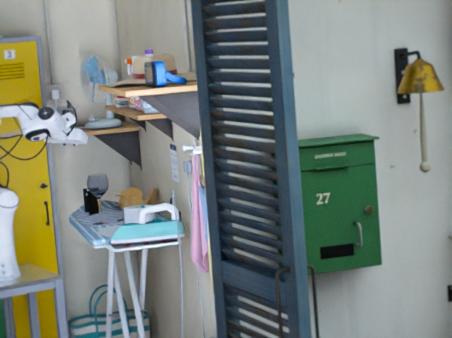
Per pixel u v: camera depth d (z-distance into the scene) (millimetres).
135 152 6288
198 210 4902
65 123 5555
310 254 3517
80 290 6642
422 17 3670
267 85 3568
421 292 3754
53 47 6483
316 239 3517
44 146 5551
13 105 5484
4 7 6399
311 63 3596
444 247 3759
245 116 3269
